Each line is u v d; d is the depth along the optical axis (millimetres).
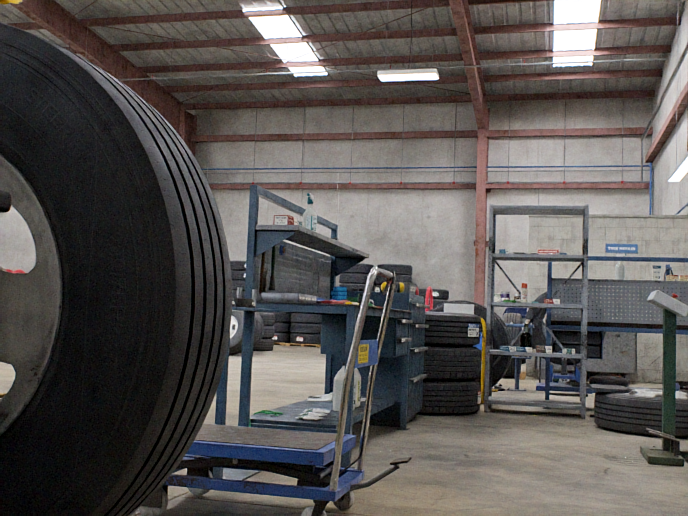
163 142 1404
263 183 24563
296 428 4312
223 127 25529
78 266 1306
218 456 2993
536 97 22728
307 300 4585
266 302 4403
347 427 4243
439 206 23643
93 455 1270
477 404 7138
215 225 1483
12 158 1374
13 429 1326
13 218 27112
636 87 21944
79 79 1351
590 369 12276
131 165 1308
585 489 3958
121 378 1269
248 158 25233
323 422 4386
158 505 3044
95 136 1318
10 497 1292
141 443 1280
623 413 6187
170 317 1280
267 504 3367
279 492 2941
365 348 3107
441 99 23386
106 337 1276
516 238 23027
